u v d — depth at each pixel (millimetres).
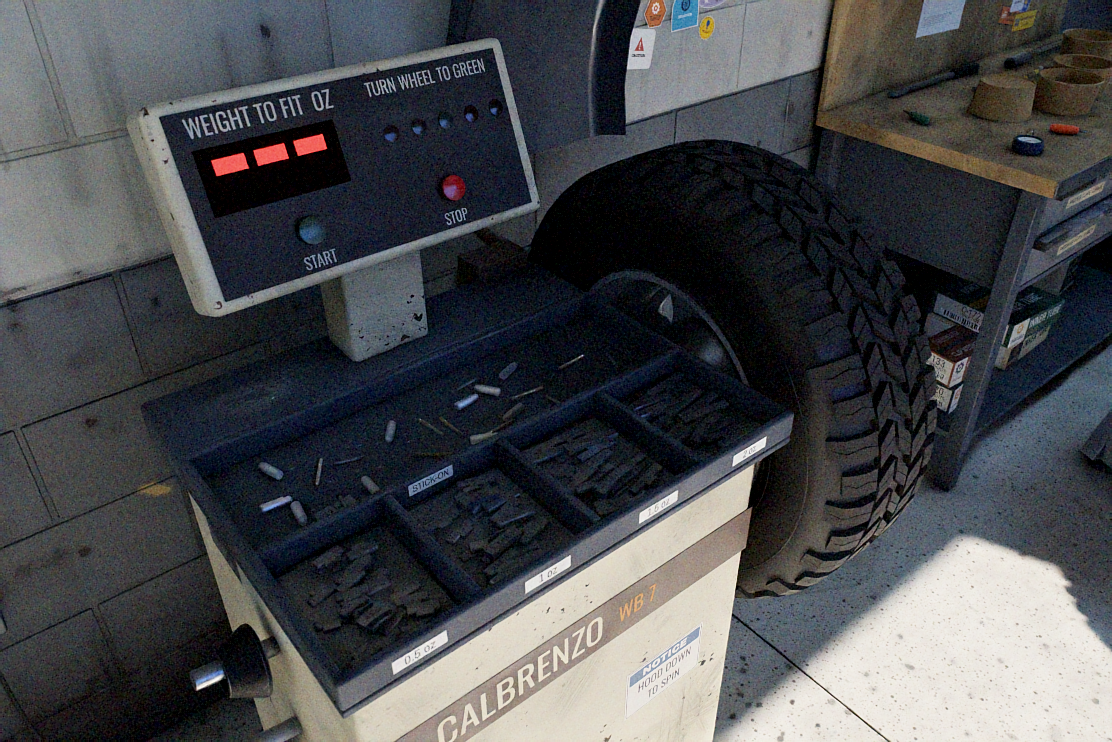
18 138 1186
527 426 1103
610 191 1306
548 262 1489
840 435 1131
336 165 1068
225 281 1005
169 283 1405
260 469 1086
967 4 2471
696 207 1186
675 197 1202
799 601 2077
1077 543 2227
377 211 1104
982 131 2124
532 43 1592
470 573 942
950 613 2045
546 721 1117
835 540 1204
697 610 1256
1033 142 1994
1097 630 2002
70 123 1221
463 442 1133
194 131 972
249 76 1343
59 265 1288
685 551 1155
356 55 1438
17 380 1319
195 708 1830
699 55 1939
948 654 1950
